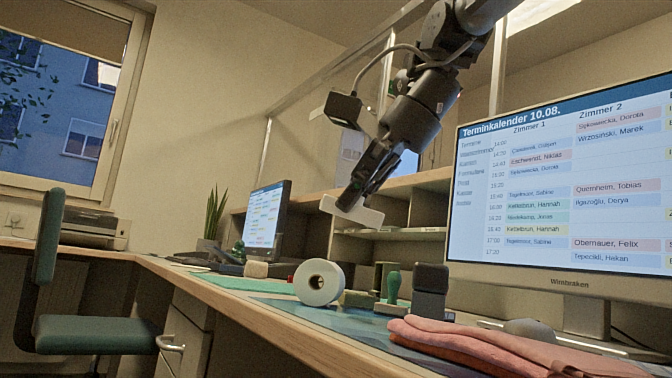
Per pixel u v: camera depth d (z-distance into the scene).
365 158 0.542
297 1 2.965
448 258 0.909
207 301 0.750
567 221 0.712
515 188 0.808
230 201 2.898
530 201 0.776
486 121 0.903
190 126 2.820
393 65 3.654
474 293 1.139
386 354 0.344
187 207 2.761
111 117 2.693
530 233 0.762
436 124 0.567
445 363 0.336
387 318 0.636
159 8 2.801
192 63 2.867
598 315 0.678
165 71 2.779
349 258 1.632
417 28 3.078
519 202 0.794
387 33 1.778
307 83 2.447
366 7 2.921
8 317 2.198
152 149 2.695
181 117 2.798
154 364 2.100
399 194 1.405
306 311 0.569
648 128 0.642
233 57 3.007
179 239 2.720
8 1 2.515
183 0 2.880
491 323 0.711
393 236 1.417
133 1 2.789
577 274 0.682
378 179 0.574
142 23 2.836
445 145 3.890
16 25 2.518
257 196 2.199
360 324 0.510
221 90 2.943
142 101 2.695
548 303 0.957
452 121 3.960
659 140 0.627
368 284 1.570
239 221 2.894
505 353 0.303
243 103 3.009
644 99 0.655
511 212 0.804
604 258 0.653
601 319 0.674
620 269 0.632
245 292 0.756
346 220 1.642
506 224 0.807
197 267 1.475
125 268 2.561
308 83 2.433
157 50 2.769
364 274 1.607
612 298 0.635
